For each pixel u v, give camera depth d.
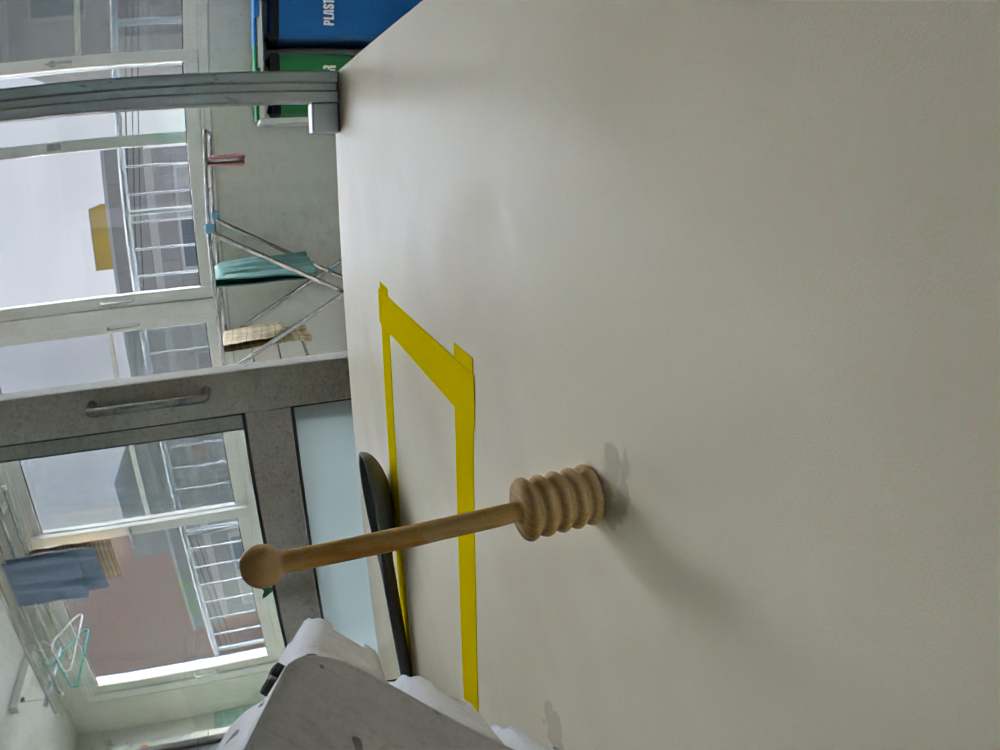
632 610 0.185
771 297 0.122
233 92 0.526
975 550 0.085
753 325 0.127
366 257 0.512
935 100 0.083
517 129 0.220
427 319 0.359
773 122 0.114
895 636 0.099
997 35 0.071
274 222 2.616
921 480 0.094
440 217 0.314
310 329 2.830
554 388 0.218
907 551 0.097
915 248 0.091
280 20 2.075
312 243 2.713
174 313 2.553
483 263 0.266
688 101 0.136
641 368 0.167
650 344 0.162
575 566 0.219
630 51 0.152
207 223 2.053
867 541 0.105
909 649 0.096
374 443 0.584
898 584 0.099
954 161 0.082
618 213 0.168
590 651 0.215
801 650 0.122
